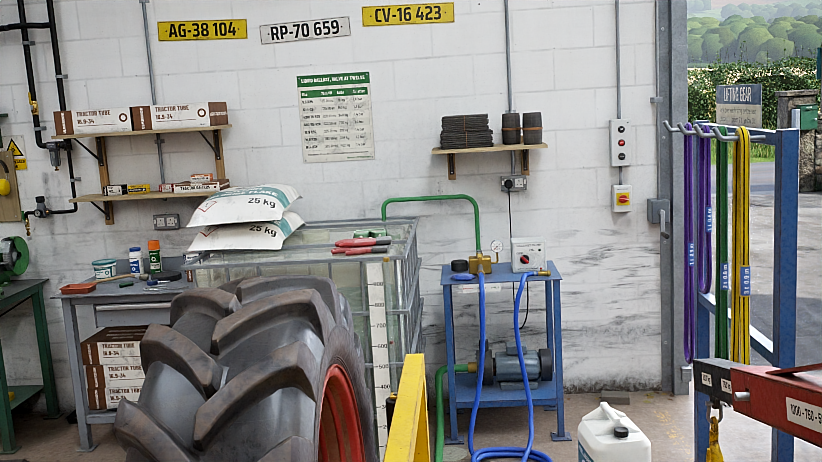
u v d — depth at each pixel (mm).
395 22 4600
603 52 4566
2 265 4718
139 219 4879
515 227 4757
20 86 4787
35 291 4862
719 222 2747
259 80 4702
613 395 4722
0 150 4858
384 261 3531
